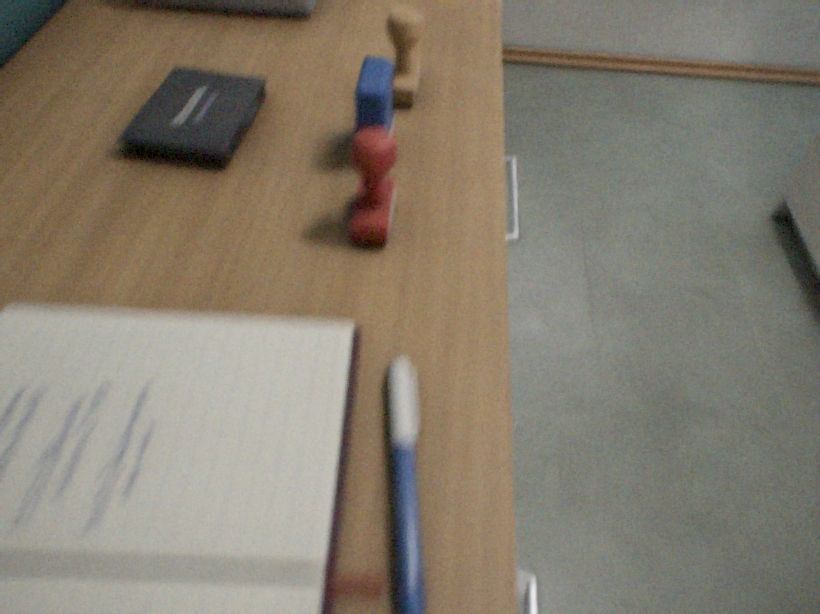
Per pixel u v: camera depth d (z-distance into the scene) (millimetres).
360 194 453
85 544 294
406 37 529
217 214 462
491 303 417
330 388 355
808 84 2432
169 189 478
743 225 1882
